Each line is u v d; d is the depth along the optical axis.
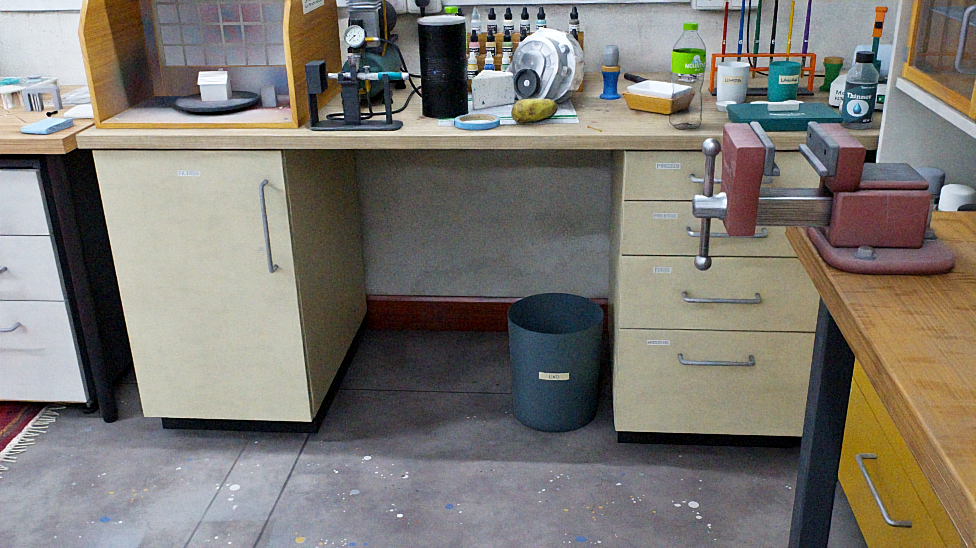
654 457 2.111
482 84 2.012
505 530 1.886
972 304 0.743
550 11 2.362
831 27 2.315
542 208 2.570
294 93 1.885
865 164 0.850
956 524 0.530
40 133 2.006
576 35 2.196
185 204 1.965
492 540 1.858
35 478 2.091
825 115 1.801
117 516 1.957
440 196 2.584
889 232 0.816
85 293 2.164
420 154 2.542
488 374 2.485
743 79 2.004
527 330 2.123
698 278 1.924
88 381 2.283
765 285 1.916
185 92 2.184
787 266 1.896
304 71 1.949
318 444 2.192
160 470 2.109
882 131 1.719
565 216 2.573
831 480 1.012
